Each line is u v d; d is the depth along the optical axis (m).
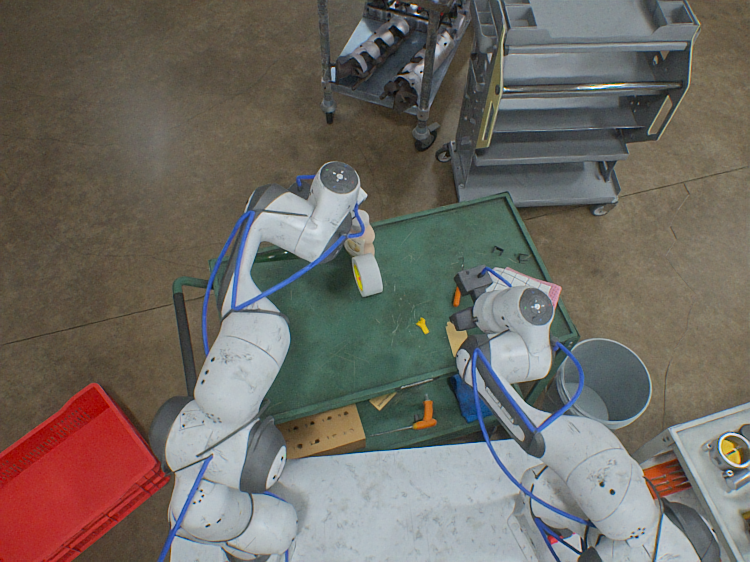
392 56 3.013
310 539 1.547
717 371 2.557
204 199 2.931
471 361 1.137
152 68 3.360
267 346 0.972
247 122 3.179
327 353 1.641
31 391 2.444
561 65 2.402
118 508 2.139
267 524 1.201
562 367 2.161
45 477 2.268
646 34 2.125
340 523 1.568
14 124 3.138
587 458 0.977
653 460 2.119
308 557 1.526
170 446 0.968
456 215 1.873
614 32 2.125
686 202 2.991
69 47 3.429
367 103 3.265
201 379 0.946
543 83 2.350
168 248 2.791
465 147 2.773
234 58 3.412
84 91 3.263
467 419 2.171
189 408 0.991
